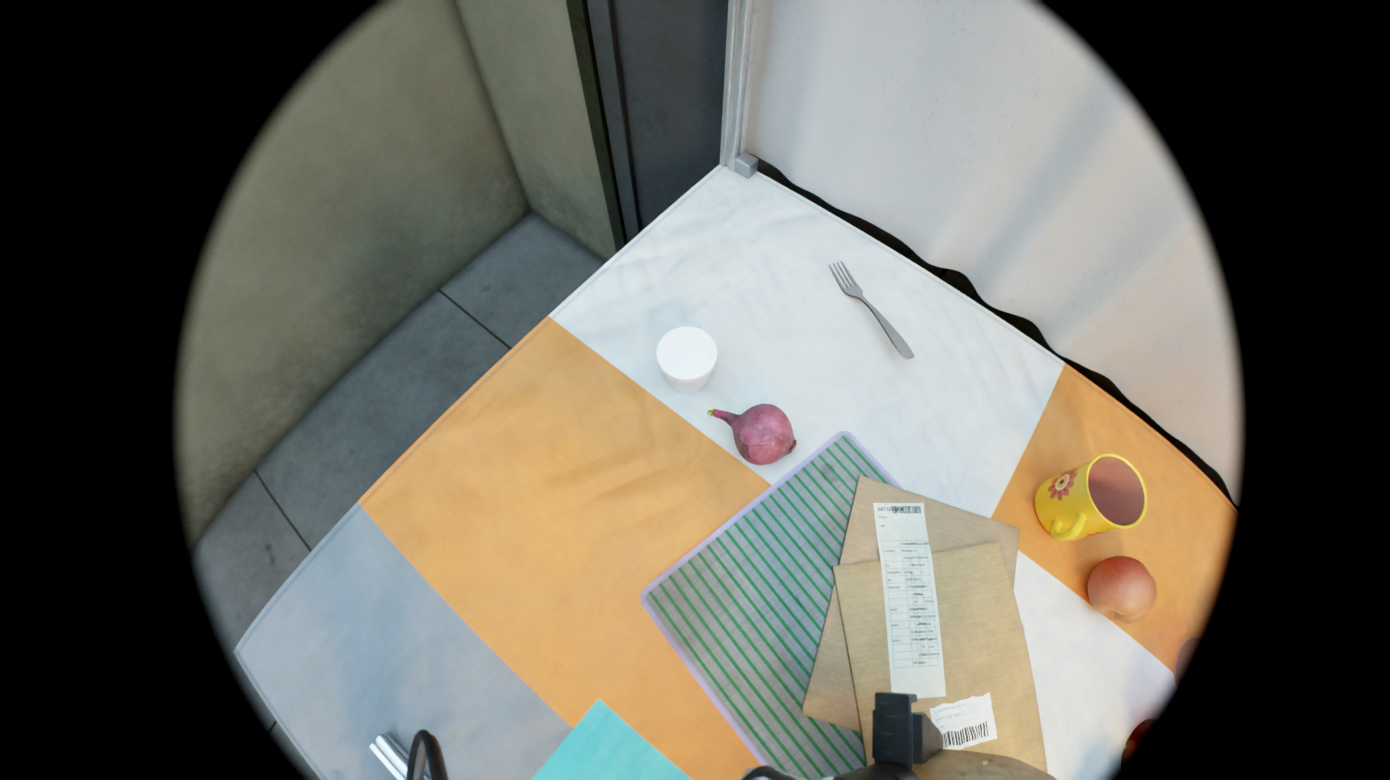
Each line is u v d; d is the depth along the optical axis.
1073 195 0.488
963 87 0.485
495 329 1.599
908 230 0.699
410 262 1.489
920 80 0.517
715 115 0.856
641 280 0.681
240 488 1.360
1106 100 0.390
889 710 0.321
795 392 0.620
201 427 1.135
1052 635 0.511
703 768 0.458
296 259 1.155
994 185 0.559
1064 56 0.392
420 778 0.281
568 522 0.550
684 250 0.704
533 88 1.175
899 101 0.556
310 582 0.511
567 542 0.541
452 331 1.593
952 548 0.542
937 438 0.601
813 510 0.560
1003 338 0.662
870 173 0.665
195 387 1.060
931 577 0.524
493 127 1.428
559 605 0.515
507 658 0.492
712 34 0.719
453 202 1.486
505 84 1.236
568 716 0.473
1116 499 0.515
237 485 1.353
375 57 0.993
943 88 0.503
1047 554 0.547
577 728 0.469
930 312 0.674
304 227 1.123
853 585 0.520
